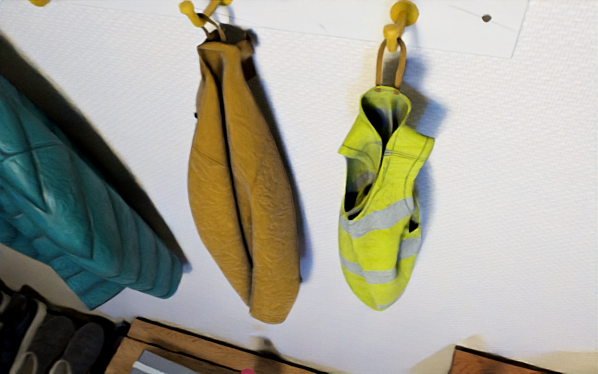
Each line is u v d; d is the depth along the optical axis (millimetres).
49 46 682
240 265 745
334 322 1071
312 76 579
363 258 603
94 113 767
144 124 749
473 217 677
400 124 463
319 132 645
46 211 675
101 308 1520
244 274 763
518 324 847
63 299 1573
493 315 850
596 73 470
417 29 474
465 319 889
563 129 527
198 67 624
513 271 740
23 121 655
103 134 803
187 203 885
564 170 568
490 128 556
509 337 889
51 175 676
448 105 550
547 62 477
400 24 449
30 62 721
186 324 1385
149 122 741
